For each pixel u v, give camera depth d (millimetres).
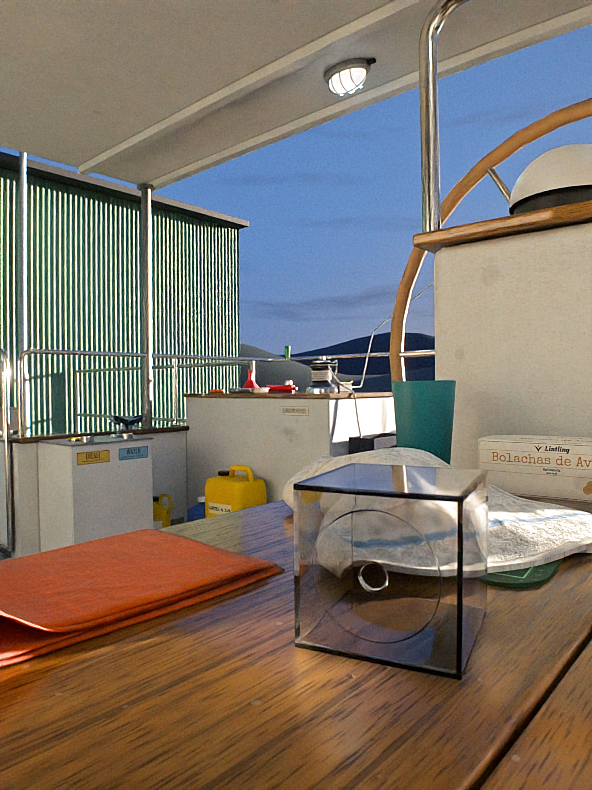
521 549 376
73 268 7558
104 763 176
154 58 2073
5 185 6859
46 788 163
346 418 2889
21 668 237
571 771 169
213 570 346
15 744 184
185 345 9000
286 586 339
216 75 2203
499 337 742
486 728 193
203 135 2748
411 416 666
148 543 405
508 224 721
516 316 727
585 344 672
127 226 8182
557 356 694
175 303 8832
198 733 193
